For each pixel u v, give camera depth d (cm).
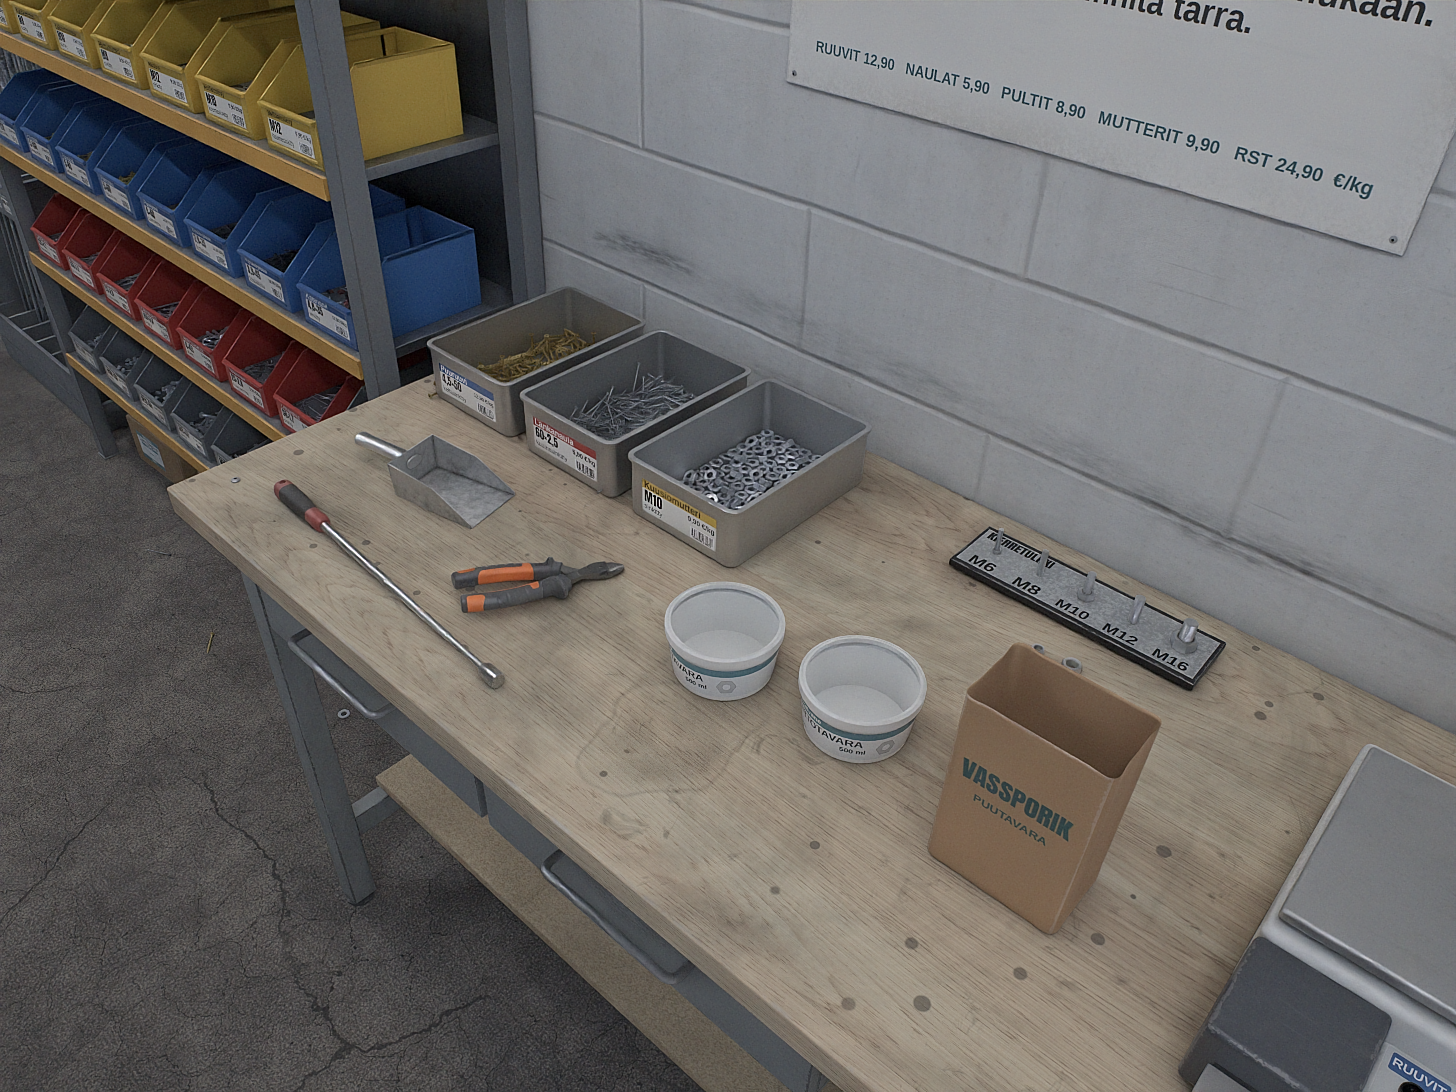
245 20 167.3
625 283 166.0
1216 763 104.5
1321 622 113.6
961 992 85.1
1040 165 112.2
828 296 139.8
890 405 141.0
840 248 135.0
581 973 158.6
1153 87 100.6
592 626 117.4
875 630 118.2
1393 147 89.4
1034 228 116.0
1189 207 103.8
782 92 130.2
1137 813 99.5
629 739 104.9
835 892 92.1
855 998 84.5
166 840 200.2
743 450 143.7
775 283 145.1
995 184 116.7
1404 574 105.3
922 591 123.6
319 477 137.8
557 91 156.9
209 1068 167.0
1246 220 100.7
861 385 142.9
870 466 143.5
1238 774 103.5
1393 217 91.8
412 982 179.9
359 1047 170.8
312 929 186.9
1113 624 118.0
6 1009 172.9
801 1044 83.6
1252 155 97.4
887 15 115.7
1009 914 90.8
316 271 170.6
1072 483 127.3
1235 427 110.6
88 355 269.1
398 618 117.4
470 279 176.0
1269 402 107.0
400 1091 165.5
